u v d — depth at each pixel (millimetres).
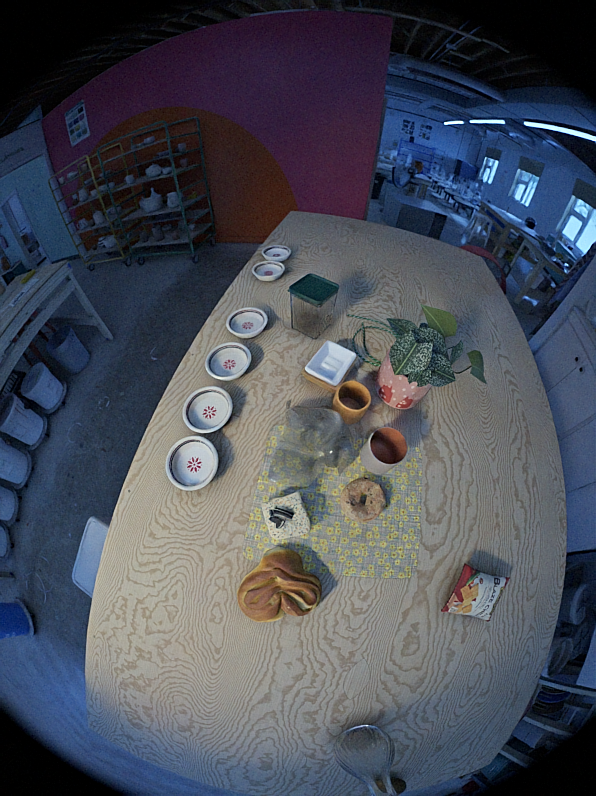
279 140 1537
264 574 370
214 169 1857
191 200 1991
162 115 1148
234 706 249
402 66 965
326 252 942
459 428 565
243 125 1388
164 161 1708
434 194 5522
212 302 2110
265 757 162
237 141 1557
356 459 522
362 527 454
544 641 254
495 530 438
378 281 848
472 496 481
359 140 1423
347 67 714
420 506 473
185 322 1981
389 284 843
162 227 2344
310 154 1647
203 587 385
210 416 552
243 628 350
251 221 2448
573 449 1146
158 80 693
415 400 542
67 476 1281
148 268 2495
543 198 3136
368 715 239
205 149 1626
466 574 363
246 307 702
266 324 708
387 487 493
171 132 1376
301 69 786
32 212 1846
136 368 1736
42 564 932
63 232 2436
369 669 305
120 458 1387
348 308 757
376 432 489
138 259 2448
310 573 399
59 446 1380
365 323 726
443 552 424
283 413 571
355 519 441
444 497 482
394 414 578
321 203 2129
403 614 364
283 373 624
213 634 337
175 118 1220
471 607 326
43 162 1048
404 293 821
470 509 466
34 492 1176
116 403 1581
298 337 686
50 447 1367
